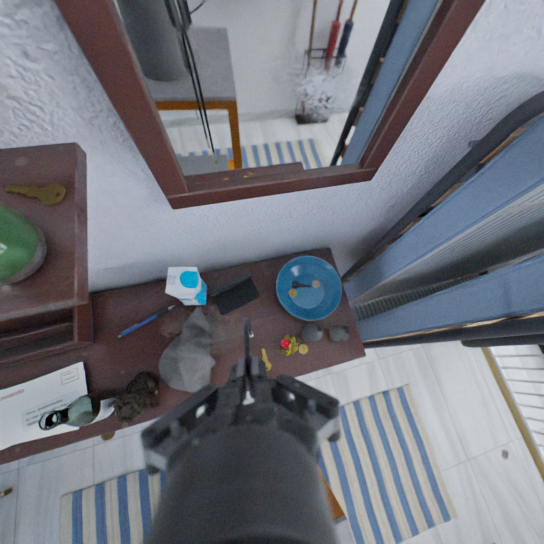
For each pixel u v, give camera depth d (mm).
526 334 366
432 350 1490
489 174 389
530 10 262
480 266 999
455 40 249
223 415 147
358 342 652
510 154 355
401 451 1286
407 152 435
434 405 1387
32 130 248
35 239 206
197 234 510
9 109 226
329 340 645
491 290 423
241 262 714
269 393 169
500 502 1268
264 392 171
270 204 476
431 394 1405
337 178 416
